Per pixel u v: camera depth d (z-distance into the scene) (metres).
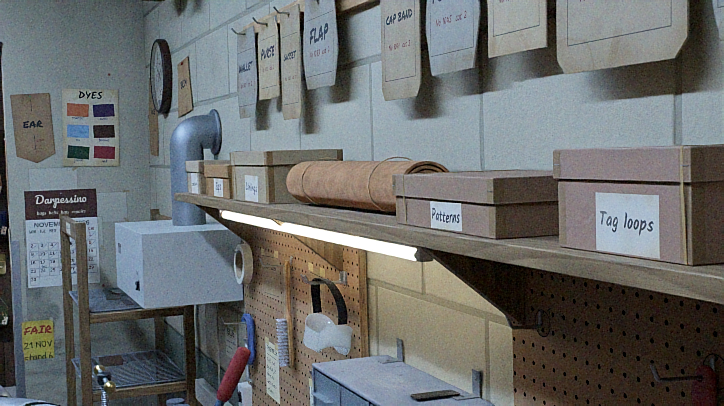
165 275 2.806
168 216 3.980
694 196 0.791
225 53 2.975
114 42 4.255
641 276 0.818
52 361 4.204
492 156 1.478
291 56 2.235
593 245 0.918
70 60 4.187
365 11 1.920
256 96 2.526
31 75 4.129
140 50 4.299
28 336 4.157
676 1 1.019
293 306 2.368
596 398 1.215
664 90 1.107
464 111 1.557
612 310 1.176
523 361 1.374
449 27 1.497
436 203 1.214
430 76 1.666
